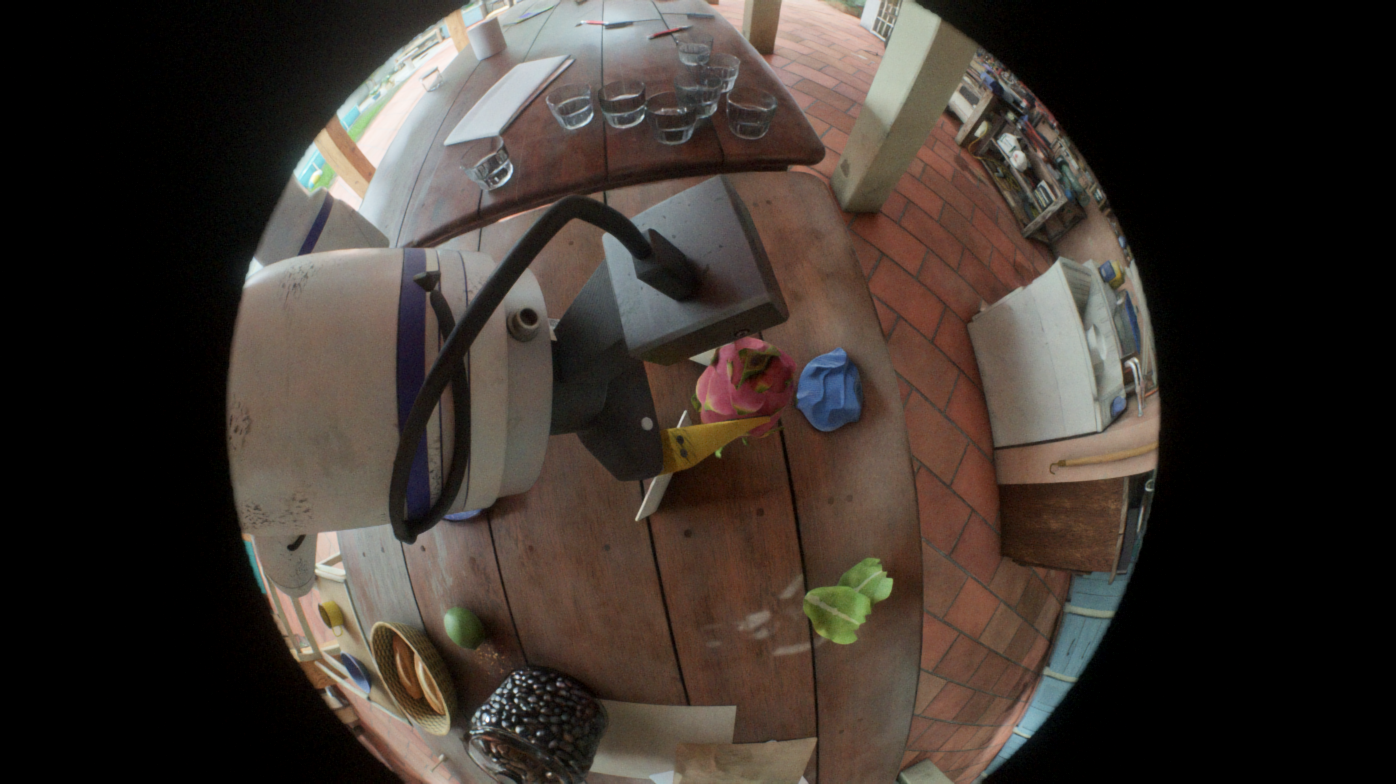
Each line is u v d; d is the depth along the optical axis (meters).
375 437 0.071
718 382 0.278
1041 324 0.869
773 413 0.277
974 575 1.193
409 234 0.539
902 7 0.274
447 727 0.351
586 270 0.534
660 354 0.105
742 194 0.555
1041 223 1.215
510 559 0.475
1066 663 0.742
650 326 0.097
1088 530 0.629
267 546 0.081
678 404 0.507
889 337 1.335
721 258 0.090
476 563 0.473
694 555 0.479
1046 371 0.889
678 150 0.554
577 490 0.490
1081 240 1.058
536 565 0.474
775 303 0.090
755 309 0.089
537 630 0.460
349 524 0.076
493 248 0.543
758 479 0.493
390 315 0.073
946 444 1.274
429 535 0.477
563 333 0.134
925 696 1.107
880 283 1.365
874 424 0.503
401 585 0.461
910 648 0.452
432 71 0.537
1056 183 0.860
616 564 0.476
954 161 1.516
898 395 0.511
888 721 0.429
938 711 1.082
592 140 0.560
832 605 0.415
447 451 0.089
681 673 0.465
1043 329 0.864
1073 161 0.602
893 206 1.428
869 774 0.402
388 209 0.555
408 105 1.715
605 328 0.111
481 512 0.464
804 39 1.721
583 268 0.535
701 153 0.553
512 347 0.103
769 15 1.218
